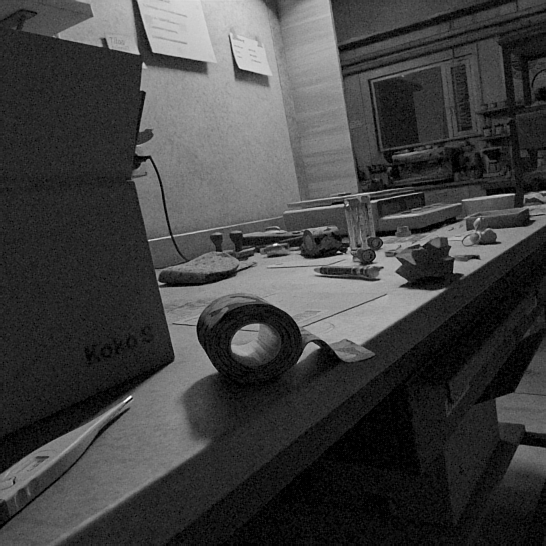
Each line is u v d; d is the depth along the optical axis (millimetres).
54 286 319
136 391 338
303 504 1181
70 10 816
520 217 1006
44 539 189
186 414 288
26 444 276
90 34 1052
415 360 526
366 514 1114
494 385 994
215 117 1339
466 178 5856
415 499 1059
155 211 1168
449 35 5823
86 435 260
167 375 363
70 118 316
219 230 1288
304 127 1626
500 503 1411
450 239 937
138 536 212
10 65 276
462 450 1093
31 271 308
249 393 308
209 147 1317
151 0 1176
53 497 218
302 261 897
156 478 223
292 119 1613
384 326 416
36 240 311
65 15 830
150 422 284
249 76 1458
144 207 1143
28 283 306
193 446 248
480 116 5944
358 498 1131
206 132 1310
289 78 1610
